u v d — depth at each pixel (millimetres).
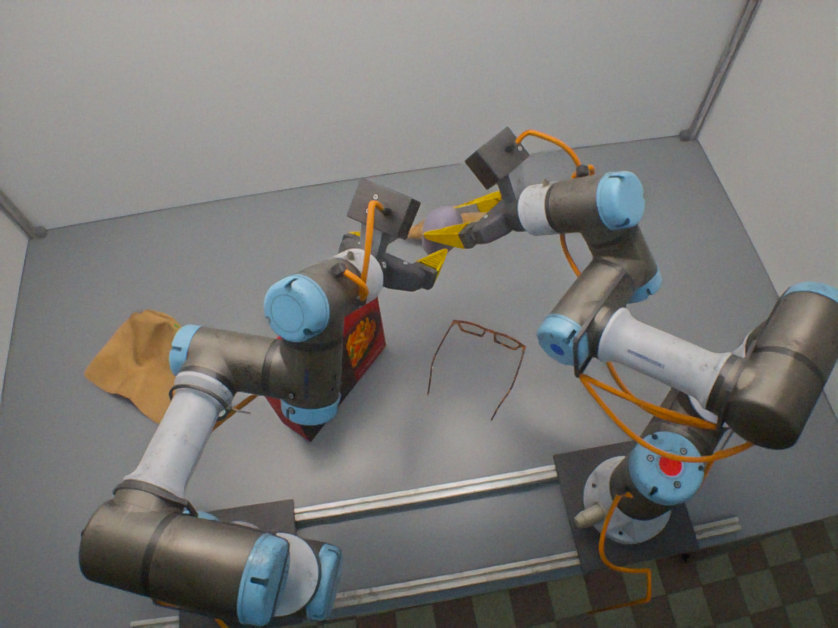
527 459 979
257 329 1110
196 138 1105
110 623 879
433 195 1242
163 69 966
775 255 1093
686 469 731
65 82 950
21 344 1113
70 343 1110
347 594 873
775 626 1480
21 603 893
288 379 621
